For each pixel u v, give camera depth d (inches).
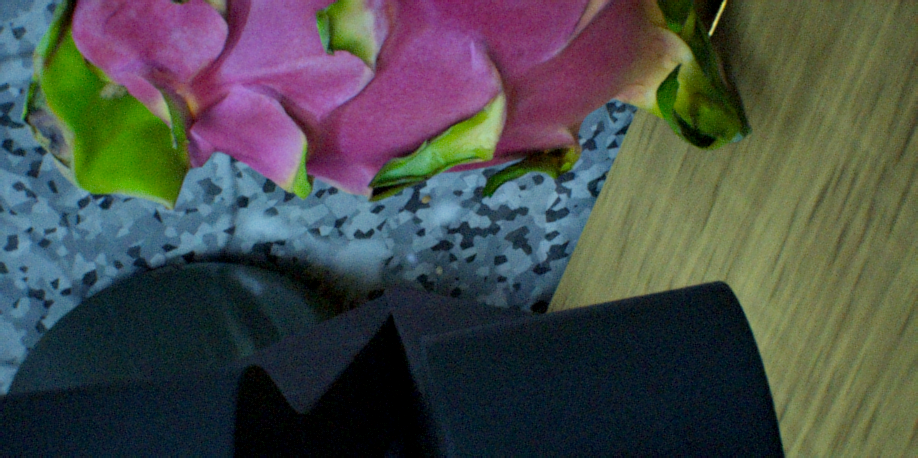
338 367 5.89
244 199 15.75
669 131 15.66
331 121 12.34
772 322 14.00
